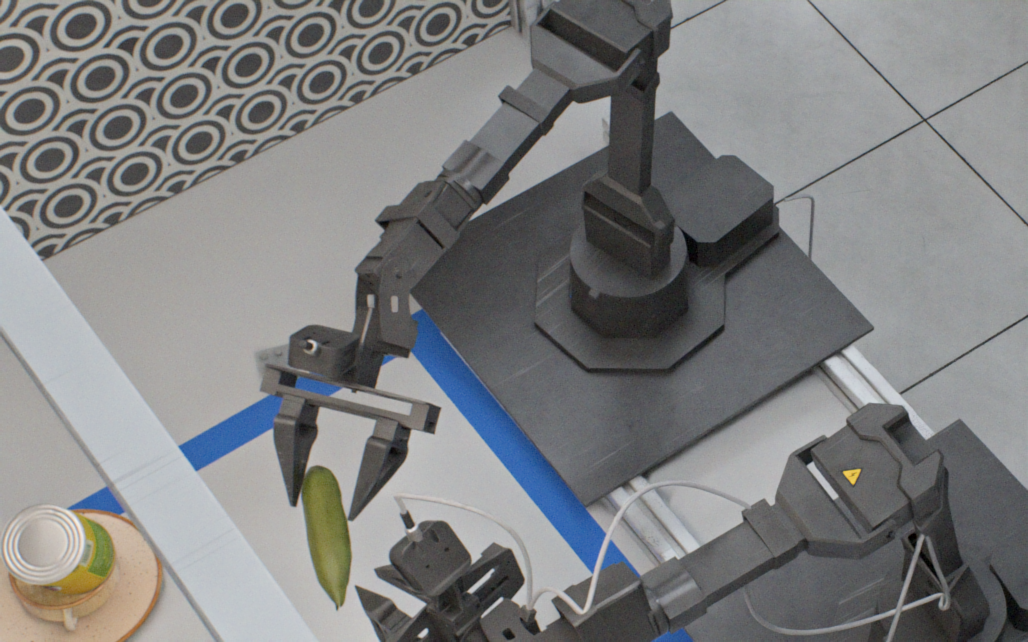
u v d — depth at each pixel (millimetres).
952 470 2267
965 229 3498
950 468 2268
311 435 1911
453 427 2330
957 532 2226
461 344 2334
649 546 2221
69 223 2418
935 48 3711
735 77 3660
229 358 2370
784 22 3732
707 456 2321
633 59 1977
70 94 2288
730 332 2355
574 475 2248
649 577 1712
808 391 2371
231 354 2373
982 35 3731
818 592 2182
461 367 2373
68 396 1095
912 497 1741
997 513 2240
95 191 2408
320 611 2204
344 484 2287
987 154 3586
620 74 1970
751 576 1730
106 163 2388
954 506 2243
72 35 2235
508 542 2255
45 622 2184
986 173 3563
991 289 3433
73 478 2281
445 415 2339
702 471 2310
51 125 2302
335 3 2435
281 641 1024
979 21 3748
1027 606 2120
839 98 3642
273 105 2487
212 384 2351
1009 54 3709
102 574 2141
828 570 2196
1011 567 2144
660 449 2269
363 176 2515
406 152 2537
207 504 1064
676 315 2343
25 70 2229
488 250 2405
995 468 2270
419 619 1712
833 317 2370
